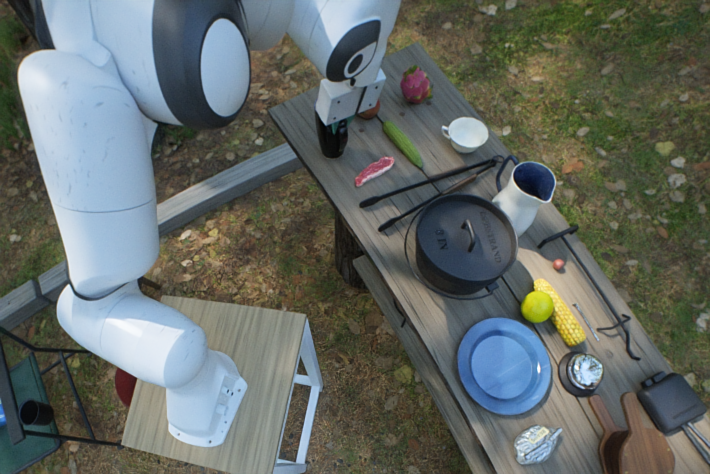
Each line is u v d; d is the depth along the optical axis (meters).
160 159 1.894
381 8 0.472
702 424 0.715
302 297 1.669
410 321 0.812
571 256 0.803
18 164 1.994
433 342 0.796
